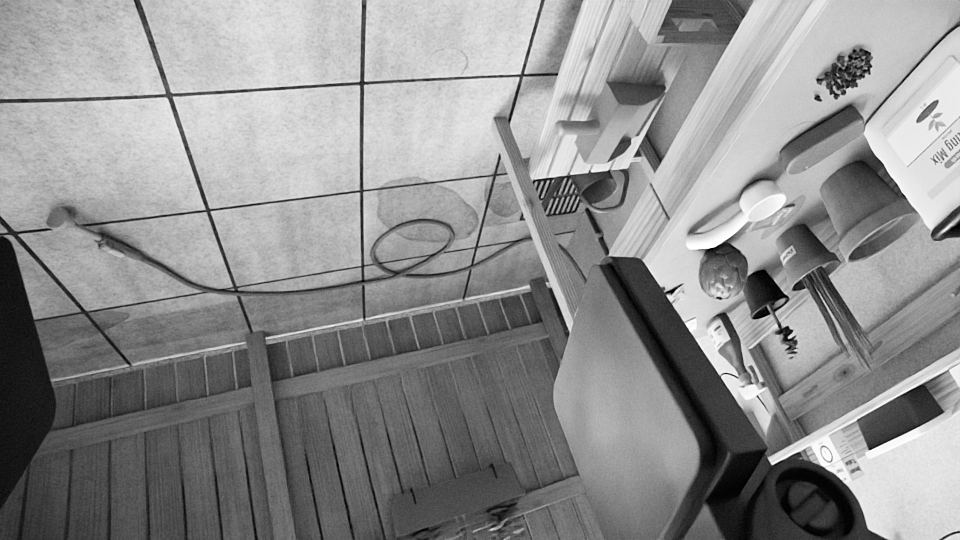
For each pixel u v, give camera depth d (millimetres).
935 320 1127
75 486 1833
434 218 2125
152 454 1954
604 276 87
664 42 1231
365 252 2123
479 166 1985
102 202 1449
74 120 1239
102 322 1830
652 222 1122
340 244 2023
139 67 1204
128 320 1877
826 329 1437
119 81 1210
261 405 2111
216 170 1526
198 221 1649
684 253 1119
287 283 2080
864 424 1172
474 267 2497
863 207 1028
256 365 2184
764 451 64
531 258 2662
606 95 1548
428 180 1938
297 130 1537
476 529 2157
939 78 835
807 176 1051
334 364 2360
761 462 73
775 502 60
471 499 2062
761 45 809
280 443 2063
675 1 1339
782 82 770
